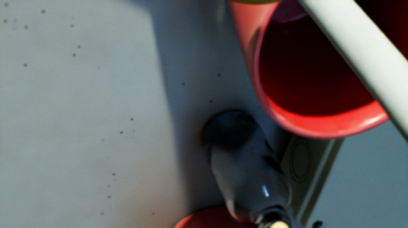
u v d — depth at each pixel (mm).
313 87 404
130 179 490
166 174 496
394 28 398
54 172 470
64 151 463
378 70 167
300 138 494
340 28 183
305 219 480
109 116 457
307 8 199
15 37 409
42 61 422
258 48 337
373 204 485
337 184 464
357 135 444
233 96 474
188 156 492
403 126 156
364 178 468
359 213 486
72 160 469
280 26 439
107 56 432
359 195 476
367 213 488
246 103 480
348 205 478
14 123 441
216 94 469
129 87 449
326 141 457
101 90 444
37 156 460
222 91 469
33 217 487
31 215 486
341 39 181
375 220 495
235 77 465
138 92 452
